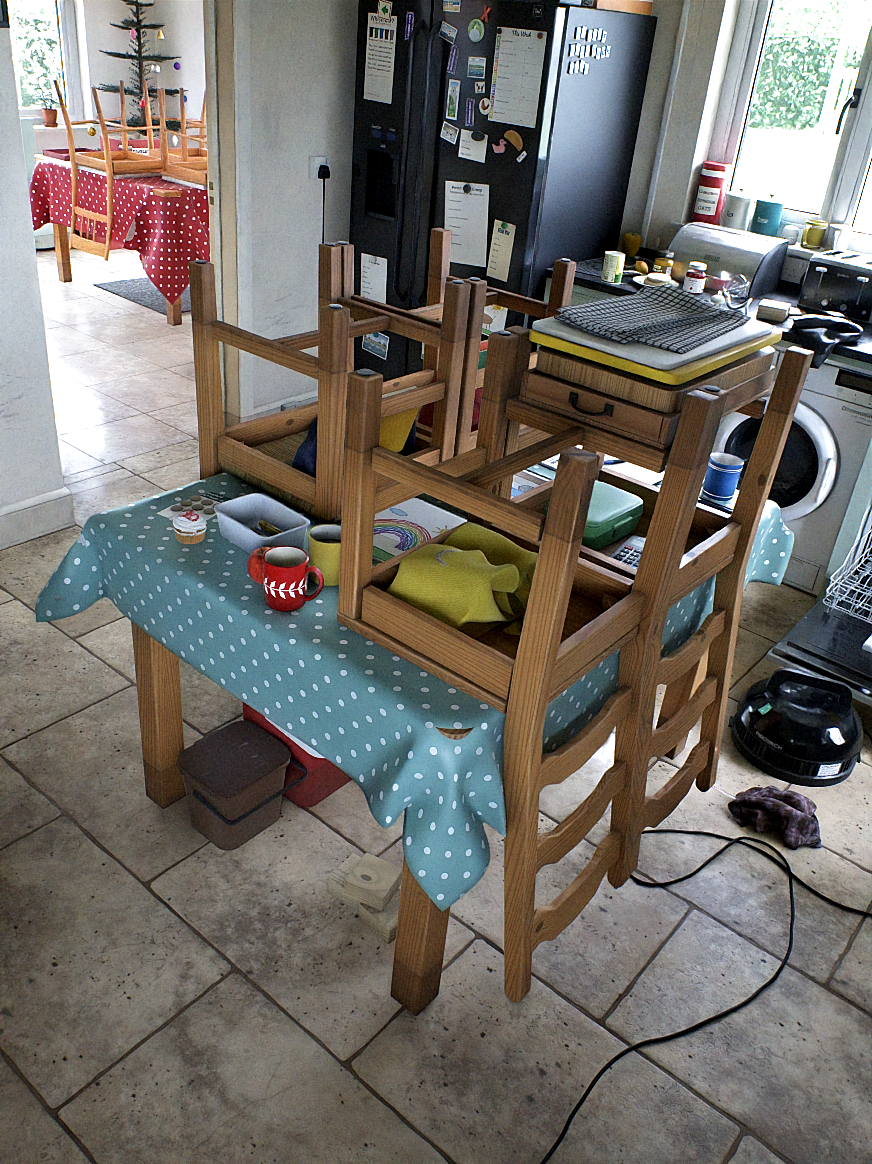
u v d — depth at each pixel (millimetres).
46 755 2451
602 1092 1804
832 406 3230
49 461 3337
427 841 1511
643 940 2115
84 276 6420
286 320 4203
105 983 1909
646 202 3996
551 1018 1929
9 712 2581
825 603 3023
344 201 4197
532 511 1378
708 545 1916
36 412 3227
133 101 6926
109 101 7297
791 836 2395
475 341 2147
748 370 1806
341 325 1810
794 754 2569
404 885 1770
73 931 2006
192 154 6143
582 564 1802
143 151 6171
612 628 1662
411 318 2231
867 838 2454
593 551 1850
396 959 1875
